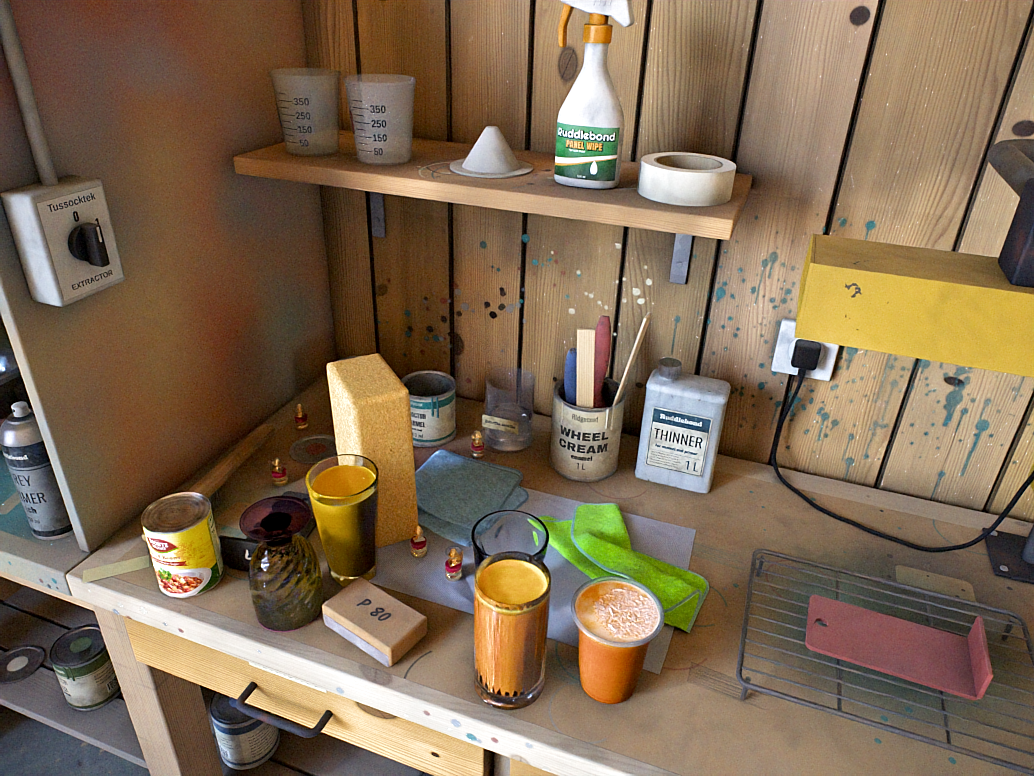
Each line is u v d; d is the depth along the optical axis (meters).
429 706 0.771
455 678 0.799
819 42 0.914
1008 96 0.874
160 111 0.916
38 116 0.743
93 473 0.929
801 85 0.942
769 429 1.172
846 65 0.915
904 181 0.950
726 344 1.133
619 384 1.122
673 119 1.014
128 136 0.880
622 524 1.015
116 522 0.980
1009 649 0.859
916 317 0.591
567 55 1.026
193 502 0.891
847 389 1.099
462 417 1.269
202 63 0.964
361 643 0.824
